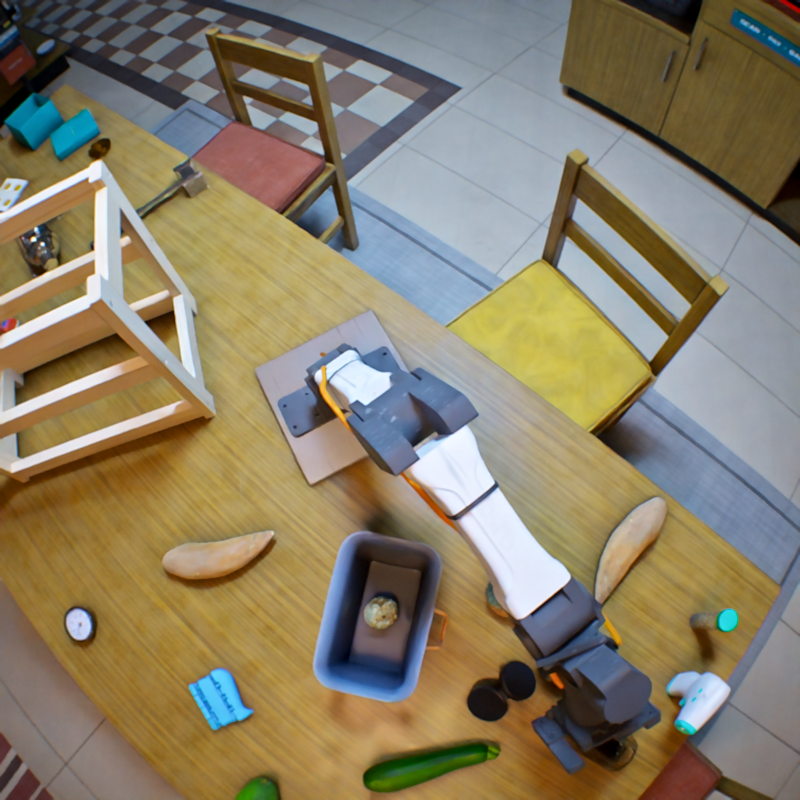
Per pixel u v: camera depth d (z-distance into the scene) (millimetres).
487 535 511
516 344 1269
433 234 1962
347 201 1713
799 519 1544
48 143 1262
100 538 892
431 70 2285
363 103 2222
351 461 908
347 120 2188
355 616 819
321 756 760
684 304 1828
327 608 711
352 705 788
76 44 2697
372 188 2048
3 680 1480
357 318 992
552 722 601
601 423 1219
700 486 1611
